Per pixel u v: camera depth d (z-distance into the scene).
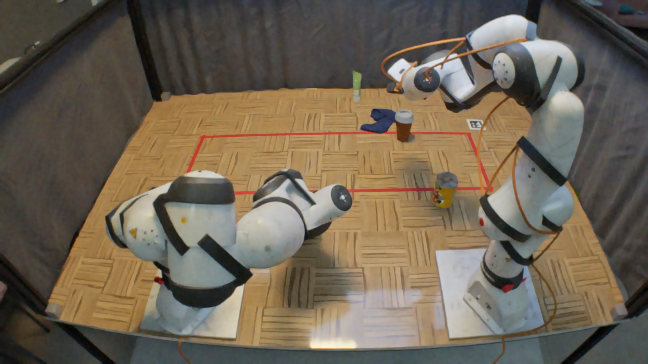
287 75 1.869
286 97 1.861
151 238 0.578
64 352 1.741
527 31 0.673
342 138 1.605
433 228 1.243
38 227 1.040
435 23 1.649
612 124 1.077
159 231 0.581
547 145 0.655
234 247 0.591
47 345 1.761
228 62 1.813
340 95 1.855
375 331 0.994
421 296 1.065
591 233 1.180
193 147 1.604
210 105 1.846
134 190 1.425
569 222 1.224
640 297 0.860
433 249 1.182
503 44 0.692
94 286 1.101
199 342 0.987
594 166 1.206
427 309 1.033
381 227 1.256
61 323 1.056
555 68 0.617
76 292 1.080
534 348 1.505
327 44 1.746
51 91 1.095
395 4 1.600
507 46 0.637
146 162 1.547
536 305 0.994
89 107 1.336
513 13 1.567
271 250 0.605
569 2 1.177
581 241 1.159
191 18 1.640
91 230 1.277
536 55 0.617
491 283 0.942
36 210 1.039
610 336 1.690
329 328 1.007
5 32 1.839
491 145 1.547
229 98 1.883
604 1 4.813
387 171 1.449
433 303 1.045
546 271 1.089
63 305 1.041
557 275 1.073
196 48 1.751
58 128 1.157
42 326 1.772
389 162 1.486
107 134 1.484
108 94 1.480
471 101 0.968
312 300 1.072
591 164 1.226
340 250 1.196
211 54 1.788
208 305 0.567
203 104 1.857
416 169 1.452
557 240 1.172
